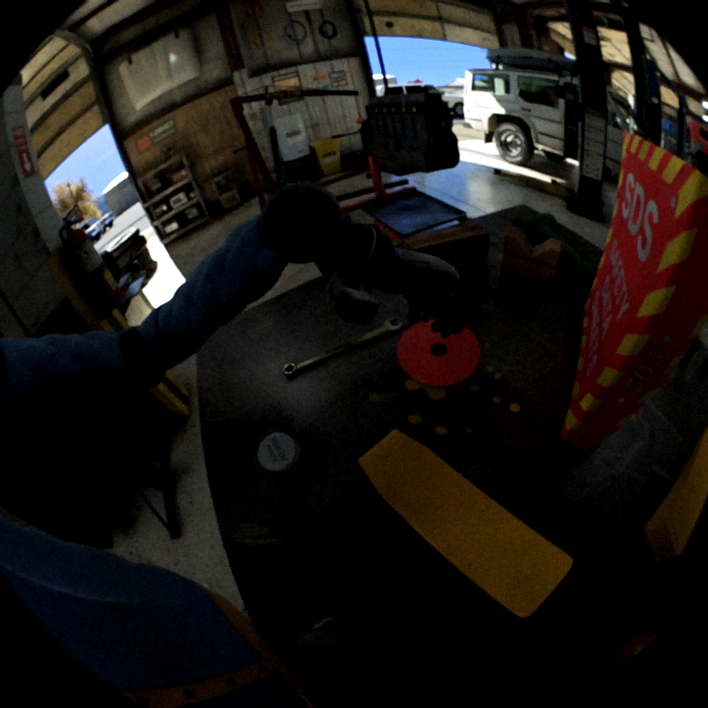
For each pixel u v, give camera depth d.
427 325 0.407
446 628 0.147
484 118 3.359
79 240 0.667
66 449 0.980
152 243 4.333
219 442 0.343
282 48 2.685
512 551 0.165
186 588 0.158
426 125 1.307
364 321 0.194
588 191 1.964
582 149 1.695
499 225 0.578
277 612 0.181
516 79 2.326
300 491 0.284
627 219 0.177
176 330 0.267
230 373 0.426
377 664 0.126
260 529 0.255
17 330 0.572
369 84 3.564
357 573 0.210
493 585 0.147
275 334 0.465
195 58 2.089
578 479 0.213
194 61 2.112
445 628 0.147
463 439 0.290
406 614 0.168
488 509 0.207
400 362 0.374
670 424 0.188
